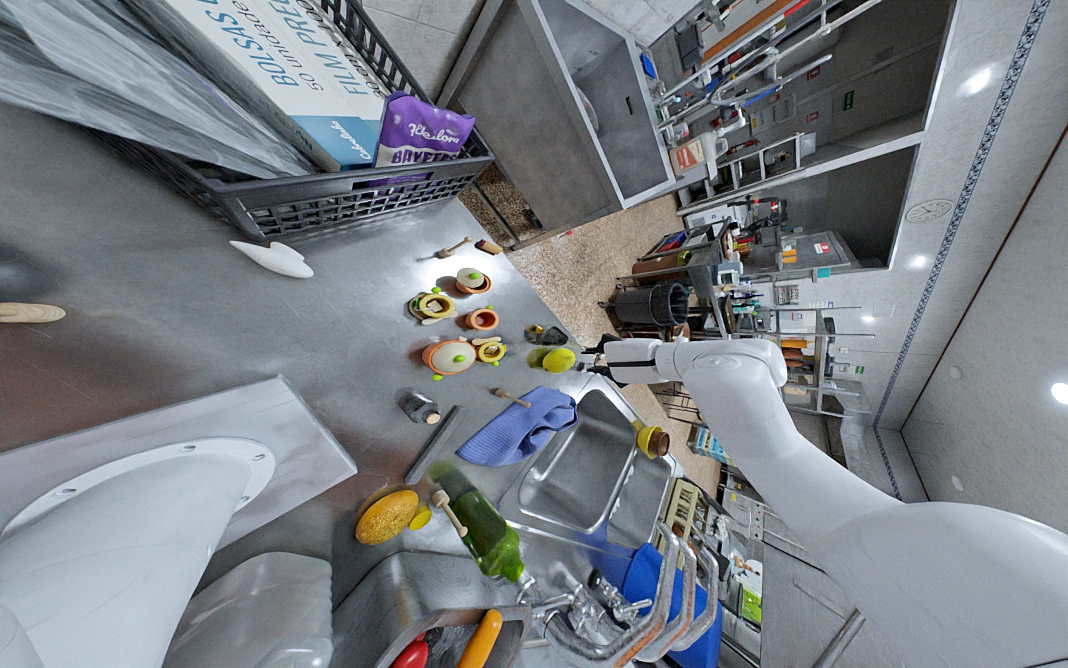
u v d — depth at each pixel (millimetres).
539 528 561
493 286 495
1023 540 75
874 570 84
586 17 828
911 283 3268
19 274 188
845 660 718
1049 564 69
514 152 1015
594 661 399
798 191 5016
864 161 4296
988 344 2912
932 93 2173
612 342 407
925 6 3081
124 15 221
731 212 3787
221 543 240
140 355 222
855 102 3869
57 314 194
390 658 234
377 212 346
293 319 292
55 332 196
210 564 243
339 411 318
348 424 324
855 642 736
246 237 269
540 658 506
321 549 301
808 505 160
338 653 260
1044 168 2179
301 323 296
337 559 311
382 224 361
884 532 88
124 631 110
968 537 78
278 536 276
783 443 200
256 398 260
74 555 127
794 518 156
